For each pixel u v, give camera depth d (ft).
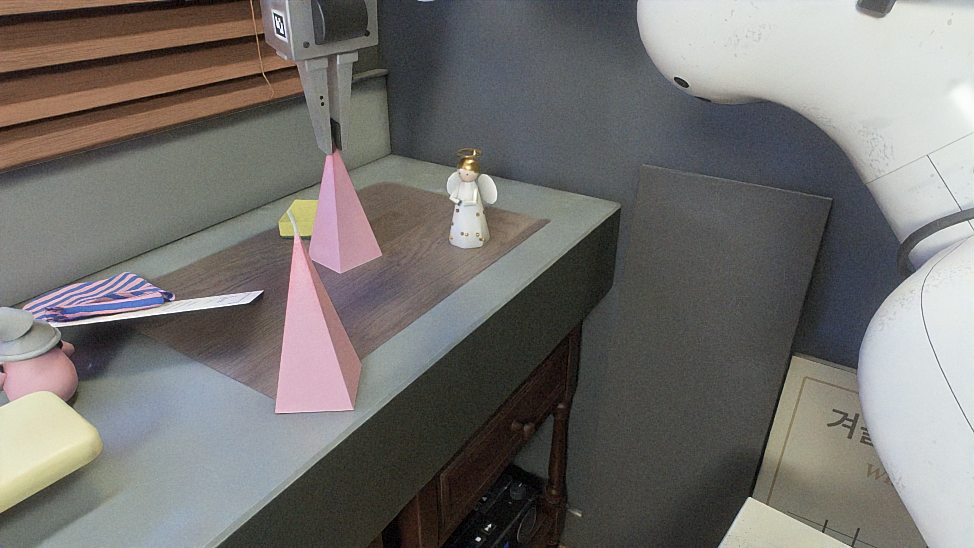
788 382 2.902
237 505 1.456
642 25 1.007
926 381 0.698
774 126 2.569
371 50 3.455
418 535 2.410
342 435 1.665
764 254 2.717
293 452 1.603
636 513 3.409
